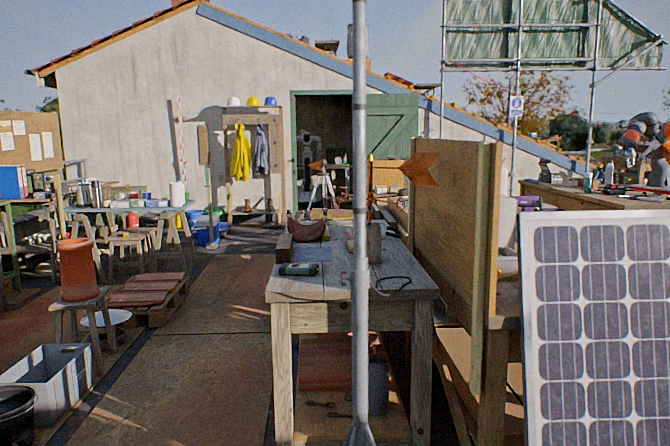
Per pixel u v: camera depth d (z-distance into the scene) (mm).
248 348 3379
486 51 7750
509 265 2122
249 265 5478
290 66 7714
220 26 7576
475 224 1748
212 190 8019
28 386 2409
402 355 3265
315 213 3545
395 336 3565
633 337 1605
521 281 1610
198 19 7548
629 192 4598
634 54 7835
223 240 6808
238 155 7561
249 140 7896
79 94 7688
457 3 7622
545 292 1604
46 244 5255
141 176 7942
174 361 3201
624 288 1612
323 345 2700
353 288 1573
